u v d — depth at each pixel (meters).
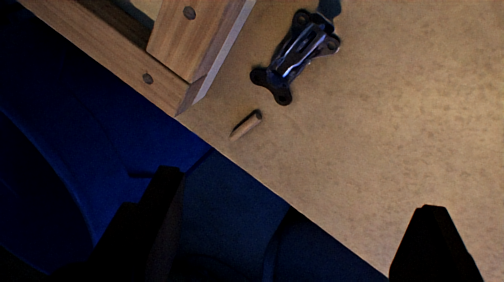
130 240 0.092
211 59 0.290
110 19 0.301
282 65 0.275
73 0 0.300
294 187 0.360
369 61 0.266
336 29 0.265
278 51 0.293
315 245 0.999
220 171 1.756
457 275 0.096
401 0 0.237
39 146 0.703
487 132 0.255
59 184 1.265
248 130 0.338
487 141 0.258
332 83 0.287
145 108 0.913
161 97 0.313
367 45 0.261
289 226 1.012
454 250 0.103
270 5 0.277
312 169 0.339
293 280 1.089
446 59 0.243
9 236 1.135
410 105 0.269
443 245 0.106
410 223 0.124
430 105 0.263
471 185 0.280
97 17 0.298
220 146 0.376
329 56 0.277
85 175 0.769
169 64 0.290
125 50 0.303
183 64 0.284
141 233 0.094
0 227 1.141
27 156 1.249
